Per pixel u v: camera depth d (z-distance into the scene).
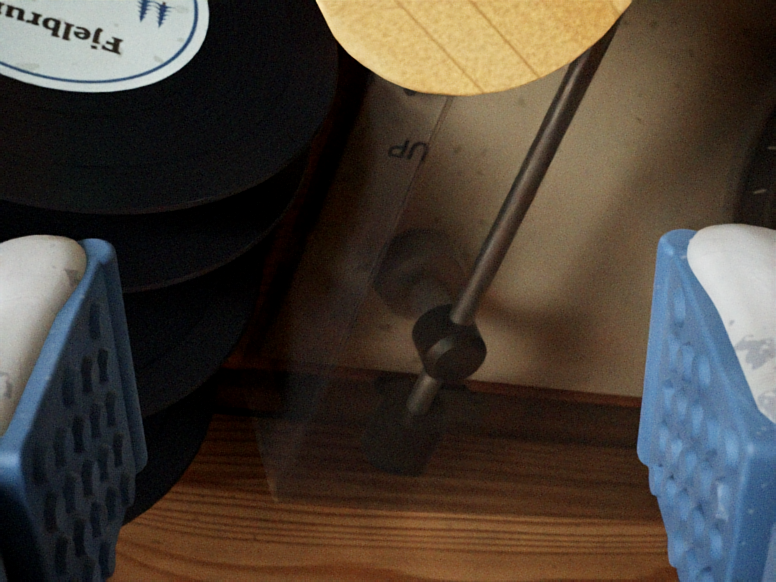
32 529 0.085
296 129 0.371
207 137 0.354
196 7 0.387
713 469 0.089
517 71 0.254
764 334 0.090
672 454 0.099
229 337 0.414
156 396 0.388
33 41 0.350
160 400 0.388
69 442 0.090
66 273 0.099
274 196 0.387
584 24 0.251
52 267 0.098
